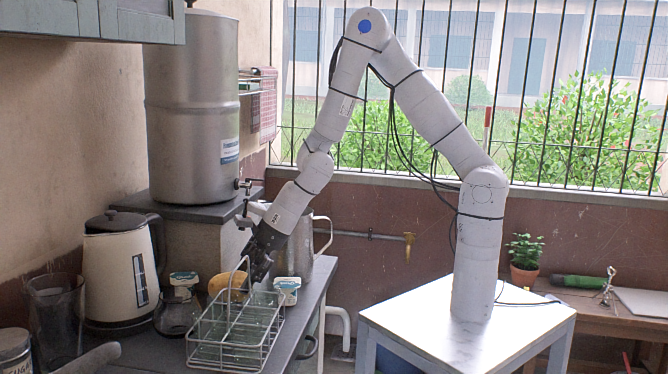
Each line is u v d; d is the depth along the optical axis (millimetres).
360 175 2293
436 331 1017
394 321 1049
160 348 953
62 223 1041
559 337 1097
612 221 2132
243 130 2037
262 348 968
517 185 2217
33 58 927
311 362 1440
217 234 1147
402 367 2135
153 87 1124
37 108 947
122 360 911
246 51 1994
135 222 994
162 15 902
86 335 982
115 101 1182
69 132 1038
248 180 1239
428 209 2269
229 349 960
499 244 1035
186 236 1164
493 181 983
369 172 2330
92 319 983
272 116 2146
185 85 1105
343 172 2327
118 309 978
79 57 1048
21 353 807
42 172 973
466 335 1007
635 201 2095
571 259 2202
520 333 1024
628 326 1915
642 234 2121
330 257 1431
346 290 2442
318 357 1433
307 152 1106
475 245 1024
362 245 2371
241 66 1955
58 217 1028
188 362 914
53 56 976
